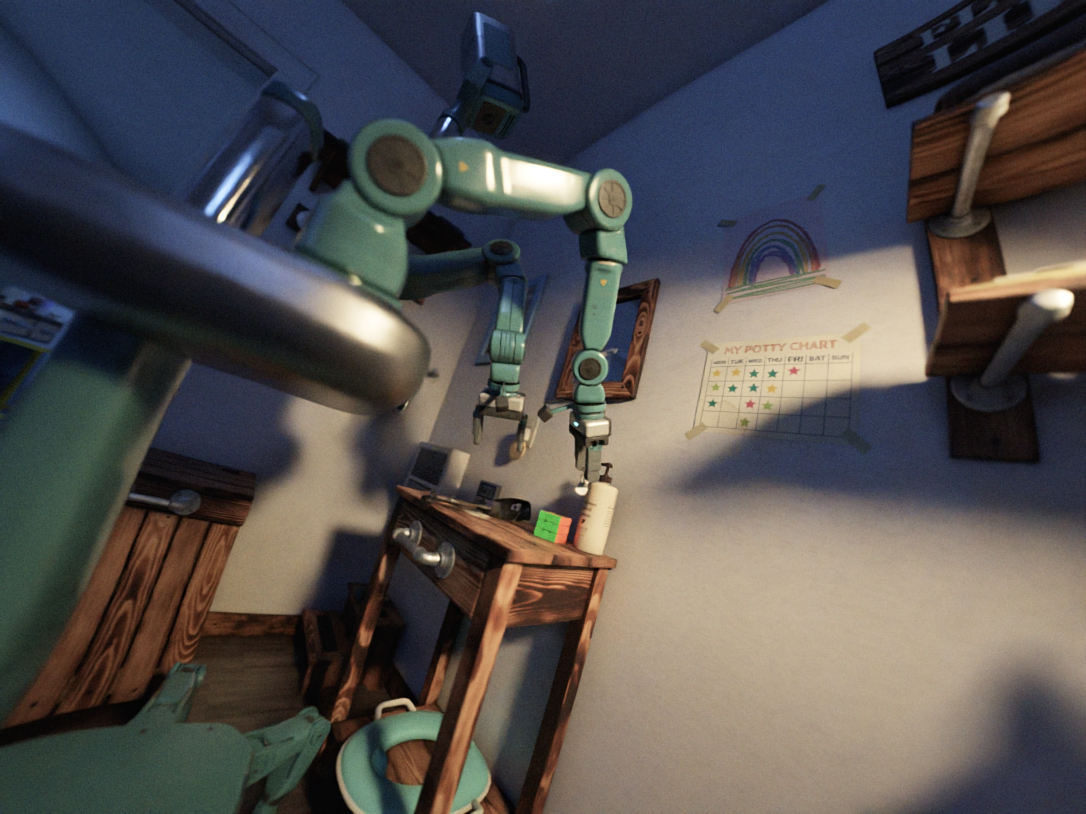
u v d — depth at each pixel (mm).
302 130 454
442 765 420
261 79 1083
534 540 635
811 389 555
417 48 1315
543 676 696
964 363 375
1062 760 263
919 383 447
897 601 381
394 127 334
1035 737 273
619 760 526
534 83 1366
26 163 192
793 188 718
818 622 432
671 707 513
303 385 349
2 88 1721
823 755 365
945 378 421
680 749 476
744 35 993
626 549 687
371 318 328
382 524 1399
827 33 800
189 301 251
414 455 1500
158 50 1506
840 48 751
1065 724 267
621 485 755
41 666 322
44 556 282
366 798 492
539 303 1313
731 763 426
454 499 713
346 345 315
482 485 991
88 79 1788
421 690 940
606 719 572
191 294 249
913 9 643
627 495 735
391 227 366
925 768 306
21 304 1794
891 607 383
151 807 339
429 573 615
